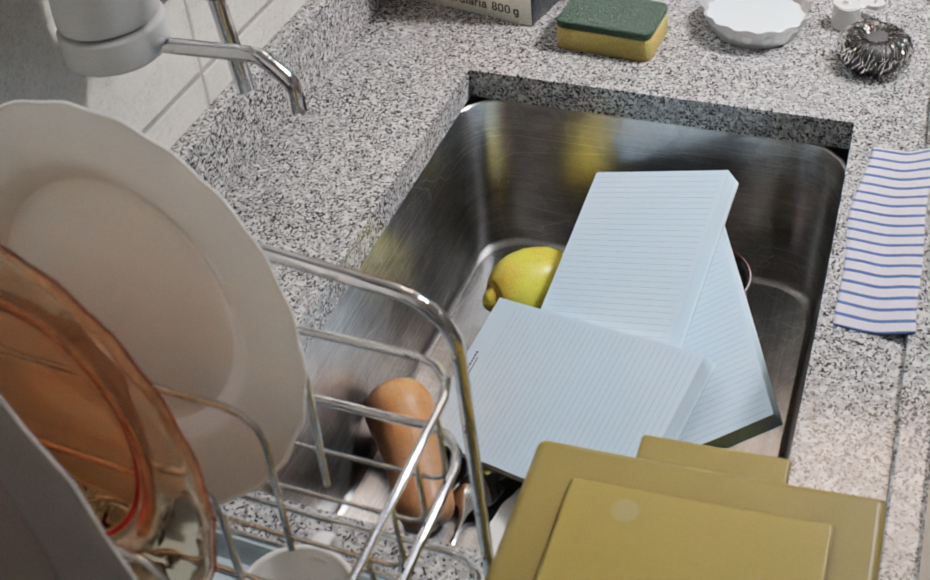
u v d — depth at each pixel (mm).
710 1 1190
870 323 833
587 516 497
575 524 494
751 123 1072
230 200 980
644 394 900
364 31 1200
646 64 1129
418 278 1073
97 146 430
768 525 488
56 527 288
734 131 1082
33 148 442
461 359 493
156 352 473
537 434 927
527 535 494
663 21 1151
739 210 1126
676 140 1108
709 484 512
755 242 1139
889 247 897
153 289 461
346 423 952
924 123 1033
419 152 1042
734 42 1144
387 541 697
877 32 1103
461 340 490
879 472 724
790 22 1154
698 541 483
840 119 1043
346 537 700
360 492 961
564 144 1148
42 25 760
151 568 379
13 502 295
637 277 1008
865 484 717
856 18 1157
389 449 938
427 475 505
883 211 935
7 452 280
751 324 955
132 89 870
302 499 887
